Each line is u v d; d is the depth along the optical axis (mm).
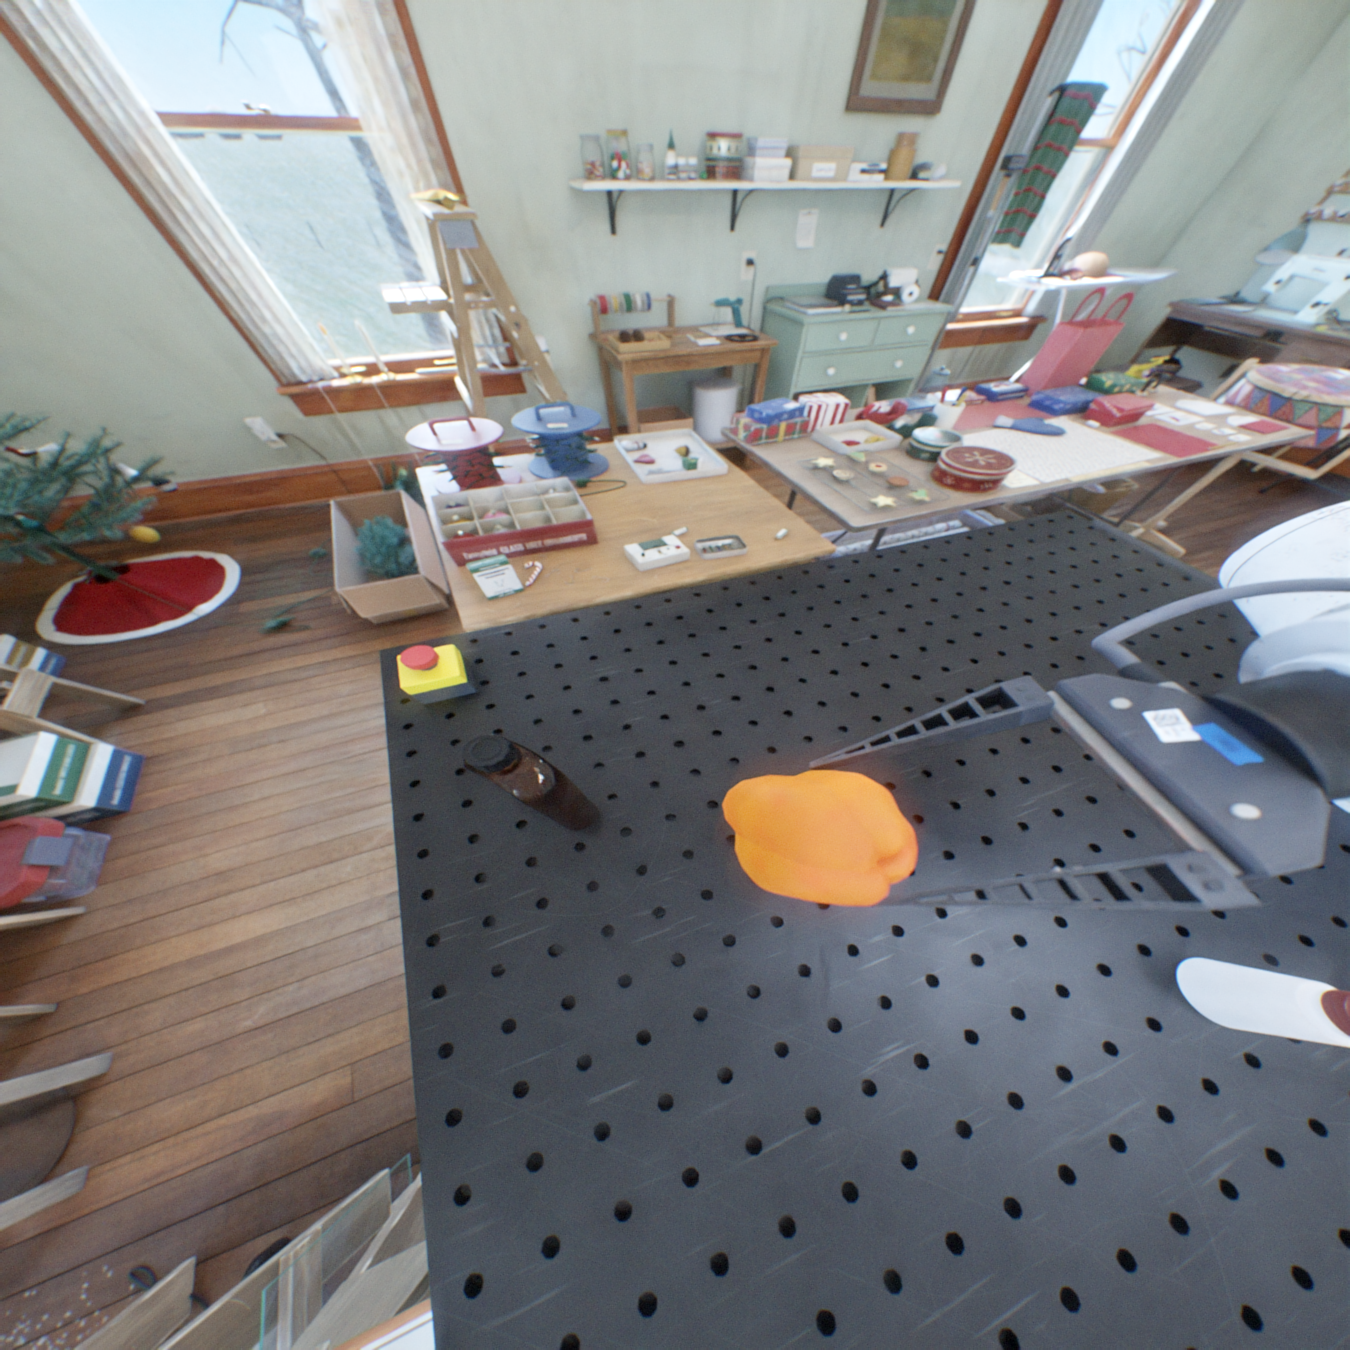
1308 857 126
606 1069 346
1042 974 390
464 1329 270
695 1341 269
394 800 482
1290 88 2228
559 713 558
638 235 1891
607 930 417
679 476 1220
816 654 628
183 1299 749
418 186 1556
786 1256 290
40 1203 784
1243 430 1459
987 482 1130
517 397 2281
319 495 2360
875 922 414
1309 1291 284
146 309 1617
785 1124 329
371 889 1175
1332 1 1983
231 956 1076
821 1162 317
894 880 163
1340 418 1521
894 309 2185
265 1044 974
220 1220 817
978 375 3149
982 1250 293
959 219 2240
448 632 1780
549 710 560
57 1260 785
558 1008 370
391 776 500
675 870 441
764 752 527
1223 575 312
